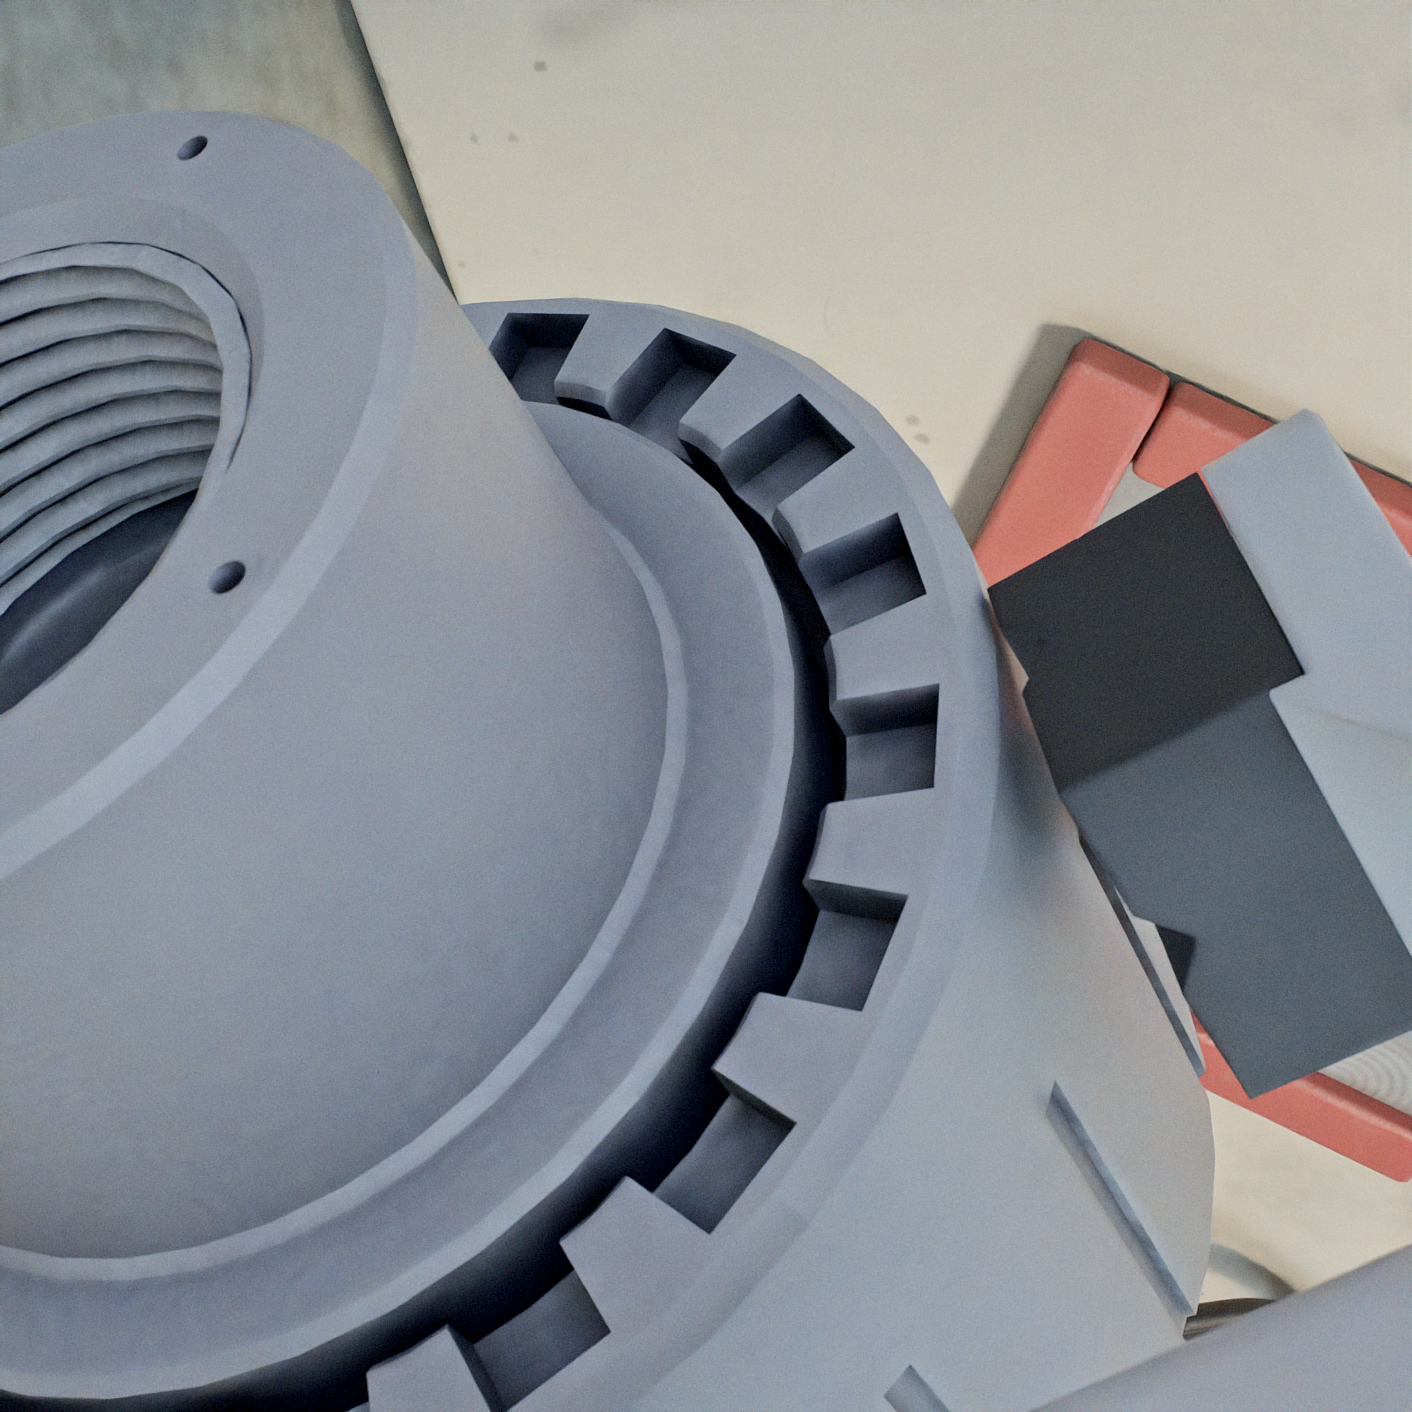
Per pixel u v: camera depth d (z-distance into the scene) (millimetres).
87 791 74
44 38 198
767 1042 88
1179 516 93
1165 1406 54
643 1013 90
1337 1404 51
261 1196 89
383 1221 89
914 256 211
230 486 80
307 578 76
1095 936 103
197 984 80
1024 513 220
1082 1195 101
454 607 82
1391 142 188
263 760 77
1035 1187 97
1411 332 199
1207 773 84
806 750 97
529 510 88
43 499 104
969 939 89
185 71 215
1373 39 183
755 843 92
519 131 217
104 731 75
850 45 199
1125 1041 106
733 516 104
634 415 115
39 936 76
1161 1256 110
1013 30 193
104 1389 90
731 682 98
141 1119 84
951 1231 92
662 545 104
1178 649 87
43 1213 89
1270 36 185
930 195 206
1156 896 87
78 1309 92
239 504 79
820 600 103
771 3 199
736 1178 88
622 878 93
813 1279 86
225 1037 82
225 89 220
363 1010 85
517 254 227
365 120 241
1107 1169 103
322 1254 89
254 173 91
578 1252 86
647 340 114
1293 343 204
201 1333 89
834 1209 85
